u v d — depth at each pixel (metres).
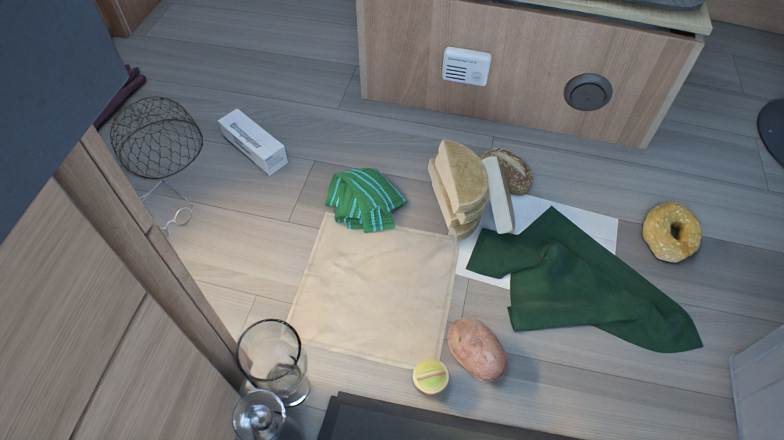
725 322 0.813
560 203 0.956
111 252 0.337
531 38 0.900
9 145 0.209
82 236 0.305
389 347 0.793
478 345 0.738
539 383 0.760
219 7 1.335
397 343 0.797
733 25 1.311
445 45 0.958
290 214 0.941
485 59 0.935
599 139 1.049
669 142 1.051
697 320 0.817
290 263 0.881
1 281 0.249
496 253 0.886
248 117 1.018
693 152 1.035
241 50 1.224
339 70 1.178
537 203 0.956
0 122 0.202
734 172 1.004
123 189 0.364
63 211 0.285
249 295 0.845
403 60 1.011
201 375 0.511
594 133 1.039
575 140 1.051
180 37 1.259
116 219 0.359
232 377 0.637
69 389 0.316
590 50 0.888
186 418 0.493
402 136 1.055
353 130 1.065
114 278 0.345
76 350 0.317
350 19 1.296
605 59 0.894
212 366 0.534
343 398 0.743
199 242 0.905
